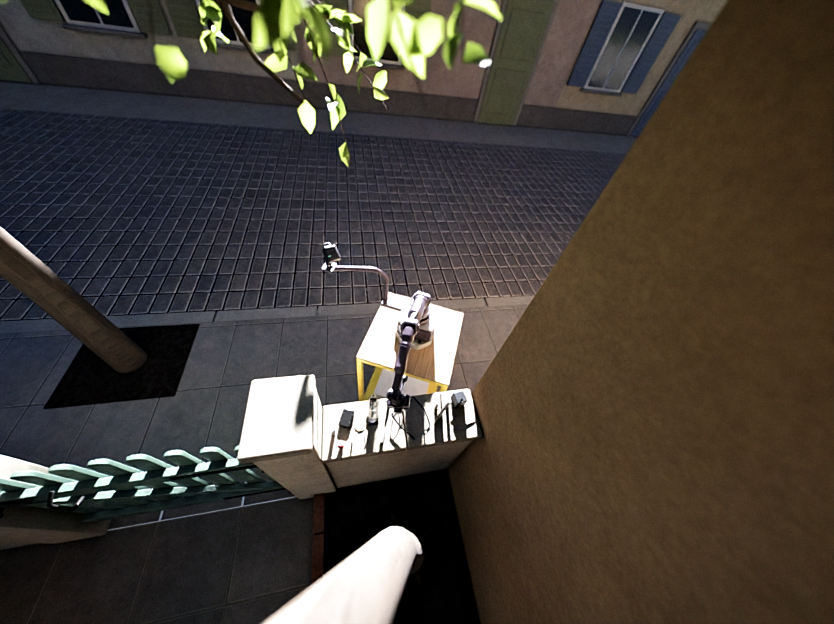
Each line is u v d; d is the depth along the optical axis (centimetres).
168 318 264.9
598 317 73.3
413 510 192.5
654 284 59.2
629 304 64.8
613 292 68.7
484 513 149.9
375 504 192.2
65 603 153.0
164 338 252.0
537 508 103.6
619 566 71.0
